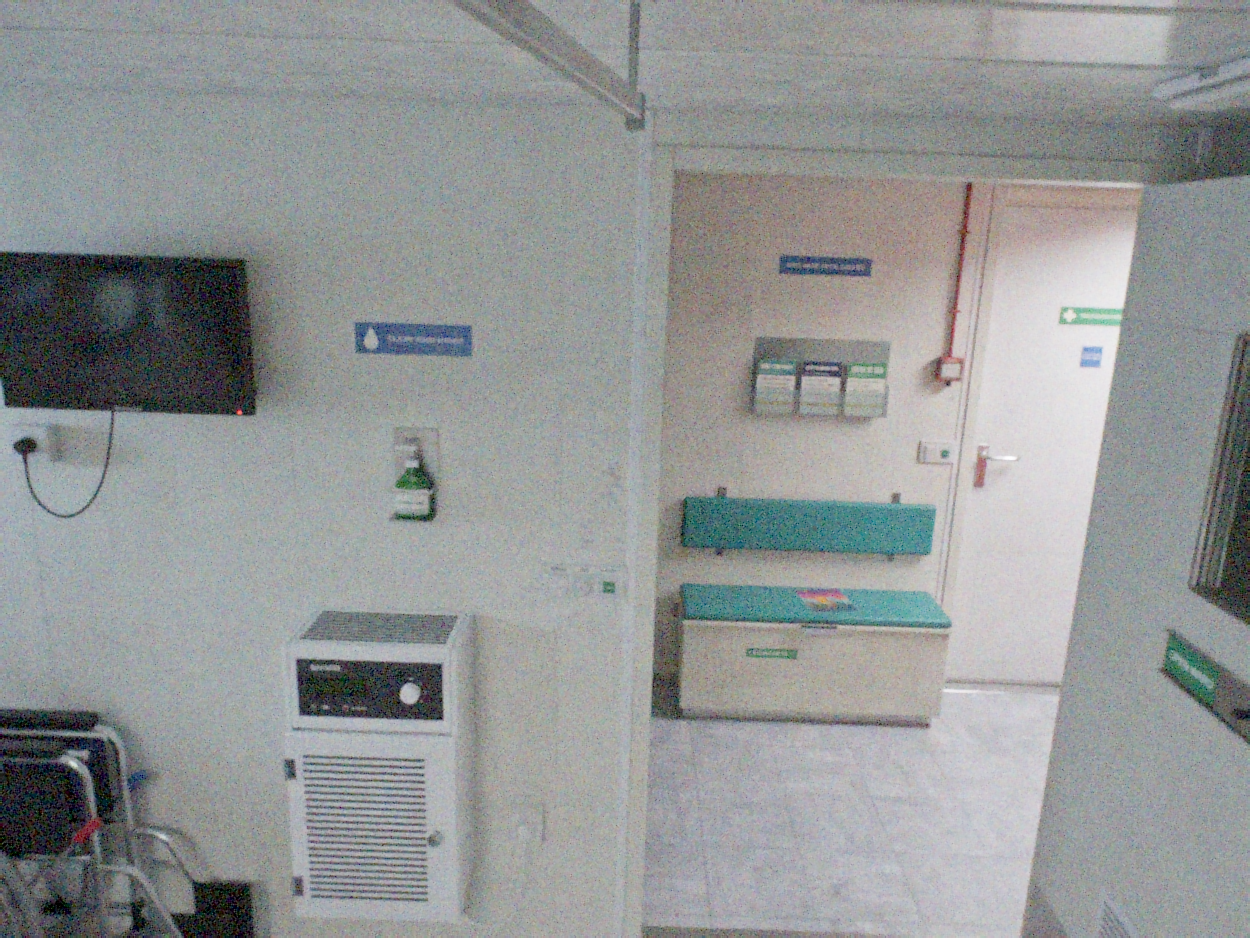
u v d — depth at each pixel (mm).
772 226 3484
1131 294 1945
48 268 1867
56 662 2209
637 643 2166
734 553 3808
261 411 2051
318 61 1492
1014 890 2709
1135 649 1883
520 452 2068
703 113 1887
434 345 2008
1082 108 1704
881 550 3750
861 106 1768
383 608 2165
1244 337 1568
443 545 2124
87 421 2061
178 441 2070
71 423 2063
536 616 2165
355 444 2067
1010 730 3622
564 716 2229
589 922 2373
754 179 3443
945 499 3740
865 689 3559
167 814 2308
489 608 2162
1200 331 1703
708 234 3494
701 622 3485
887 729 3598
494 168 1918
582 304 1985
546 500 2095
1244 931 1528
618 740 2243
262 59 1491
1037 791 3215
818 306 3555
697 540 3748
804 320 3569
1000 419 3709
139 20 1238
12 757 1965
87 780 1995
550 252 1959
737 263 3519
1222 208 1651
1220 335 1645
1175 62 1282
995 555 3852
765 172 1946
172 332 1896
